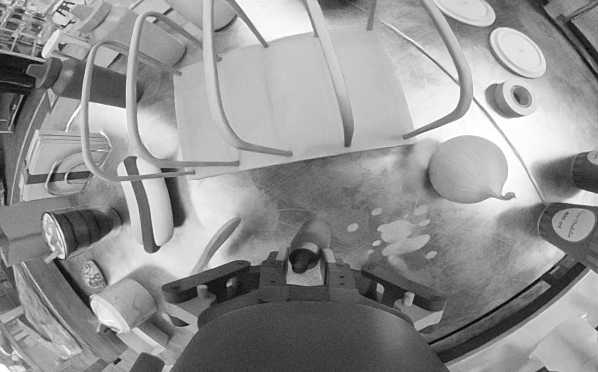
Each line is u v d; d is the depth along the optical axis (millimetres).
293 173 250
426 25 200
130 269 313
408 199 239
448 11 184
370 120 214
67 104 1350
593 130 183
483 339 315
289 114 222
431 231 241
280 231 263
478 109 212
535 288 961
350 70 207
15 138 1643
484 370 297
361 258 256
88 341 285
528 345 275
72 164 235
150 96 257
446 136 223
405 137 207
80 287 366
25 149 1590
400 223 244
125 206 290
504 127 210
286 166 250
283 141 227
